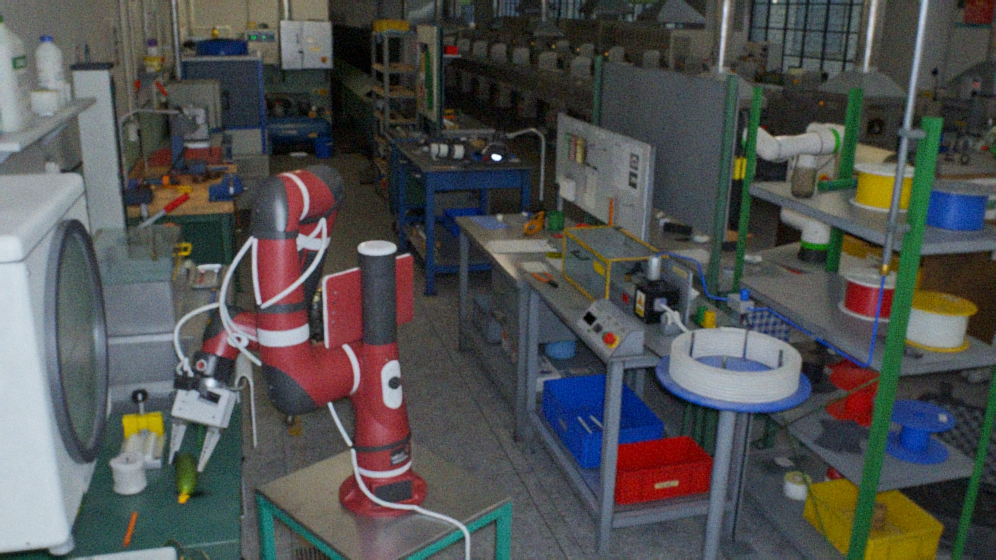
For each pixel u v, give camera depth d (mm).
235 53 7838
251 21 10640
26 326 890
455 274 6129
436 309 5408
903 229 2215
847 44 12179
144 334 2614
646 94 3927
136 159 5172
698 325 2931
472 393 4236
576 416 3546
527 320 3512
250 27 10335
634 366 2689
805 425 2837
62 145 3225
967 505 2619
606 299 2923
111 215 3327
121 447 2000
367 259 1795
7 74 2070
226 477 1923
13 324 883
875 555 2651
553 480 3462
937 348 2485
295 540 3025
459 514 1926
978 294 4459
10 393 903
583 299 3181
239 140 7820
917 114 8679
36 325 908
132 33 5129
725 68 6902
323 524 1874
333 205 1823
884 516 2872
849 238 4942
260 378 4346
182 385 1835
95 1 4049
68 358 1039
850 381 2896
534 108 11263
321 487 2020
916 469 2561
